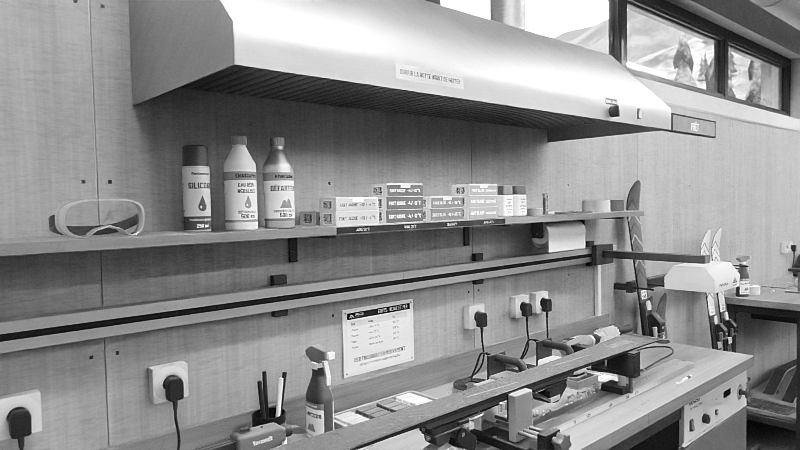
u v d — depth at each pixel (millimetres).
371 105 1704
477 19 1660
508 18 1971
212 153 1462
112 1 1302
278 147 1422
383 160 1829
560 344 2015
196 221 1289
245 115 1518
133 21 1304
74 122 1257
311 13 1132
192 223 1288
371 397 1789
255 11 1022
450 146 2027
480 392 1408
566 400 1818
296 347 1633
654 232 3051
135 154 1341
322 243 1684
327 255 1696
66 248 1064
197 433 1429
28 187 1203
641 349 2403
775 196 4320
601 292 2711
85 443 1283
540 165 2377
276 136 1579
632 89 1961
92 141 1281
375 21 1266
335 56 1096
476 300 2132
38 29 1210
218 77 1292
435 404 1327
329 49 1087
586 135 2268
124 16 1319
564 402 1800
